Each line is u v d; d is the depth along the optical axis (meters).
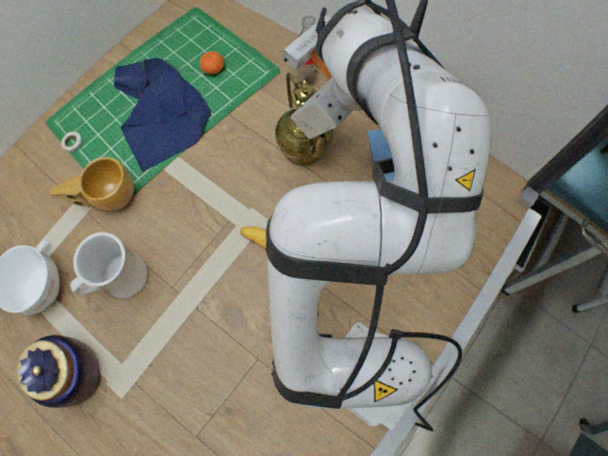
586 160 0.879
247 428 0.686
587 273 1.509
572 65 0.561
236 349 0.728
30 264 0.749
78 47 0.854
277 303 0.374
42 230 0.796
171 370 0.716
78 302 0.752
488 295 0.759
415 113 0.284
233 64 0.914
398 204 0.330
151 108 0.870
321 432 0.685
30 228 0.797
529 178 0.821
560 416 1.346
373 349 0.461
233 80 0.900
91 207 0.811
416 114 0.285
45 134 0.866
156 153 0.843
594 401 1.358
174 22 0.957
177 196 0.817
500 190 0.822
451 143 0.289
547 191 0.912
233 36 0.940
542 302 1.477
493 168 0.837
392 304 0.752
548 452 1.308
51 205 0.813
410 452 1.323
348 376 0.445
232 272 0.771
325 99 0.565
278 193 0.819
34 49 0.762
